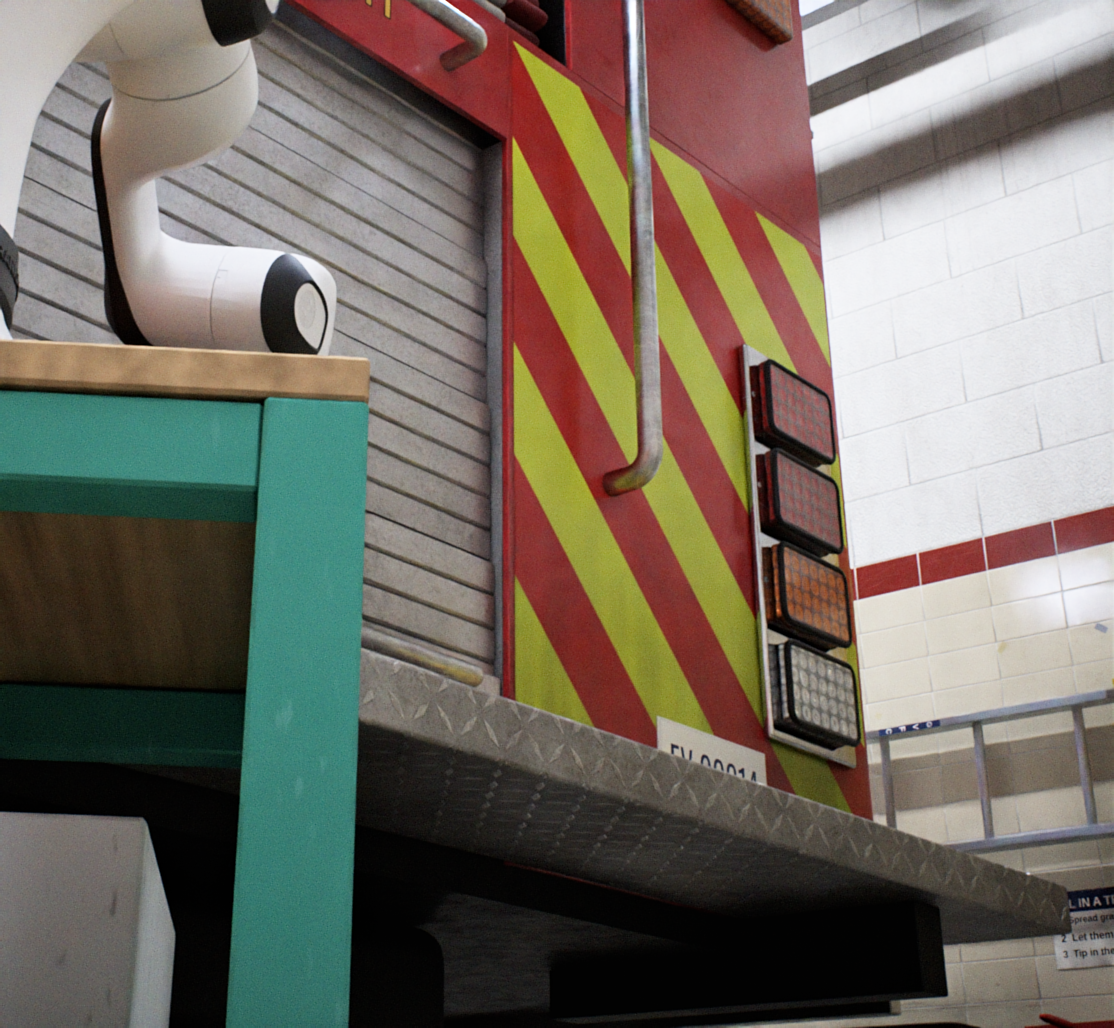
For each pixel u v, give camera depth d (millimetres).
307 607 564
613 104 2591
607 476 2295
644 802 1696
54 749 895
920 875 2039
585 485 2266
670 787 1732
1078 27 5903
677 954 2249
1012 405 5607
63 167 1809
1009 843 5049
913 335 5941
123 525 706
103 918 587
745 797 1823
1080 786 5062
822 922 2165
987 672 5367
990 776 5252
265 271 1515
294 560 571
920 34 6343
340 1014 513
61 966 579
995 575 5453
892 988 2077
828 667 2513
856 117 6410
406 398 2095
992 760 5264
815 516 2609
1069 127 5800
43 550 734
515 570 2111
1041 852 5075
